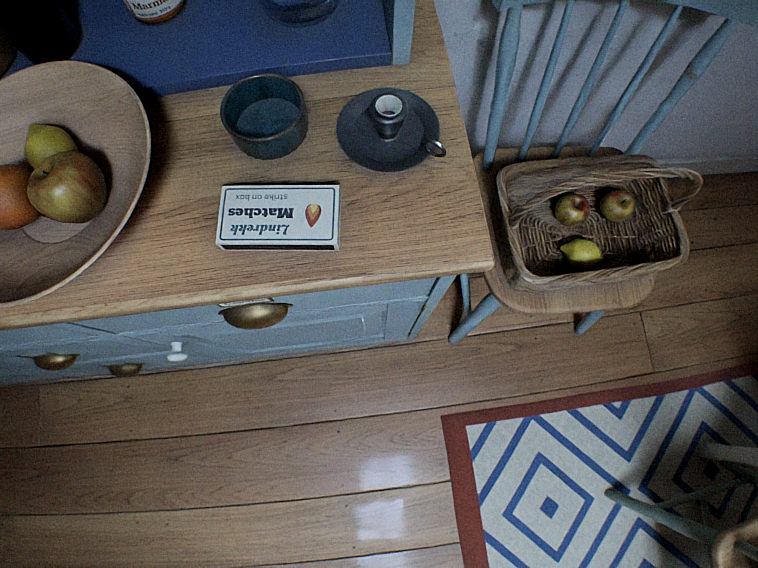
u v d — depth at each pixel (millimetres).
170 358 814
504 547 1181
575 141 1182
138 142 440
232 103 476
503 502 1210
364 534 1198
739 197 1437
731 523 1180
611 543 1177
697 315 1338
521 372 1302
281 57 502
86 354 848
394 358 1314
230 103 473
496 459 1239
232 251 469
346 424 1270
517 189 908
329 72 522
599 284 902
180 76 497
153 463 1241
